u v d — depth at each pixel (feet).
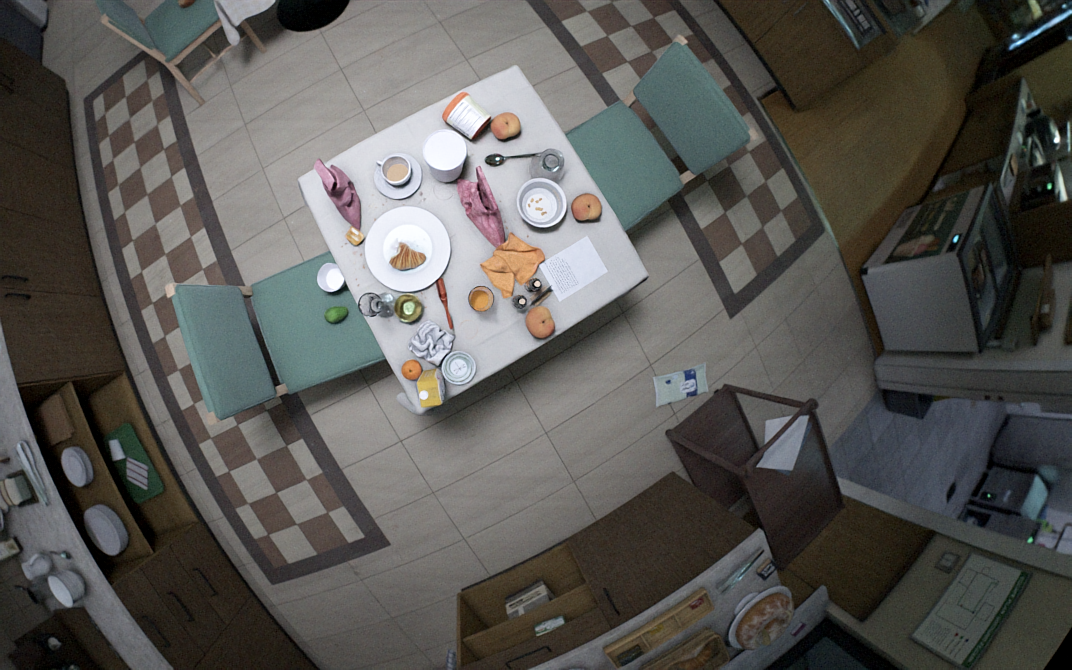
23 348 3.822
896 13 3.719
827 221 6.580
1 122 4.529
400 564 5.735
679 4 7.334
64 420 4.313
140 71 7.199
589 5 7.282
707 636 2.975
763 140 6.847
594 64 7.059
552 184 3.952
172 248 6.582
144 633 2.927
